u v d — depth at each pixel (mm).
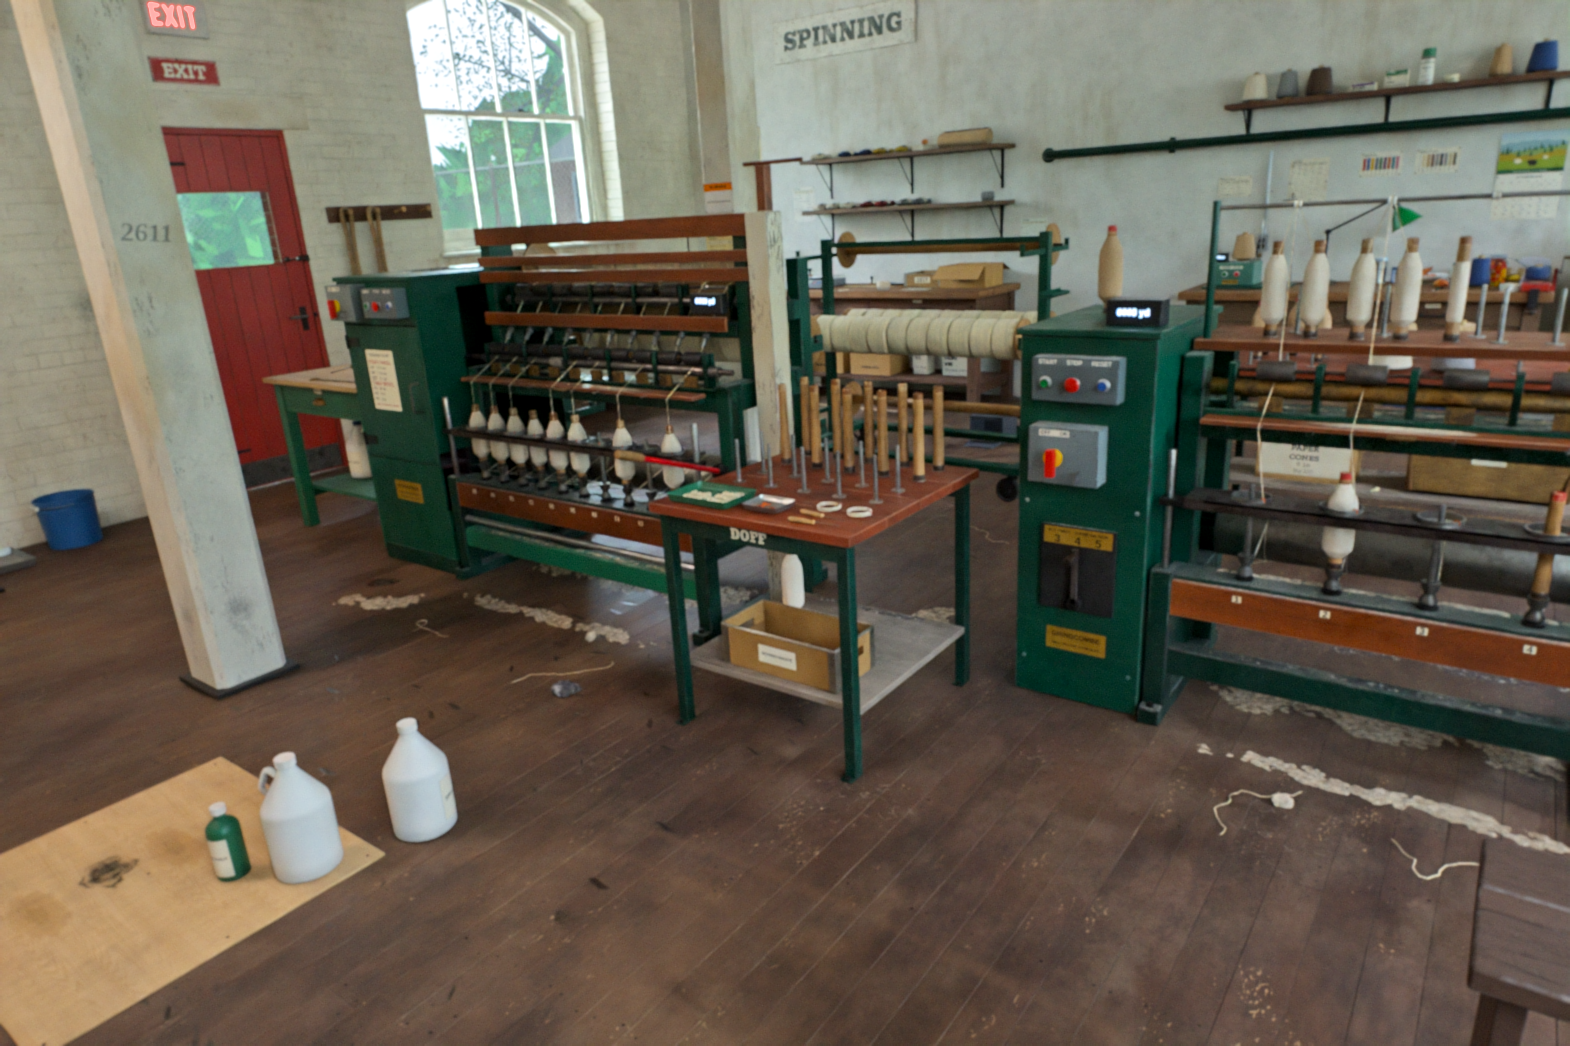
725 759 2775
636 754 2830
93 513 5154
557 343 4528
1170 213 6543
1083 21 6530
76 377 5259
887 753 2758
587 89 7985
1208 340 2742
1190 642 3207
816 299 7601
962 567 3007
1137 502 2690
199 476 3183
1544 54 5091
